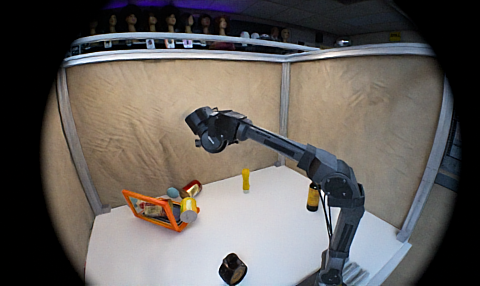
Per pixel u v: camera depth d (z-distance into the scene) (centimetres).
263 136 40.2
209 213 93.1
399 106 69.6
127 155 92.0
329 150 107.2
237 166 129.5
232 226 84.4
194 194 103.2
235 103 113.7
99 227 80.6
